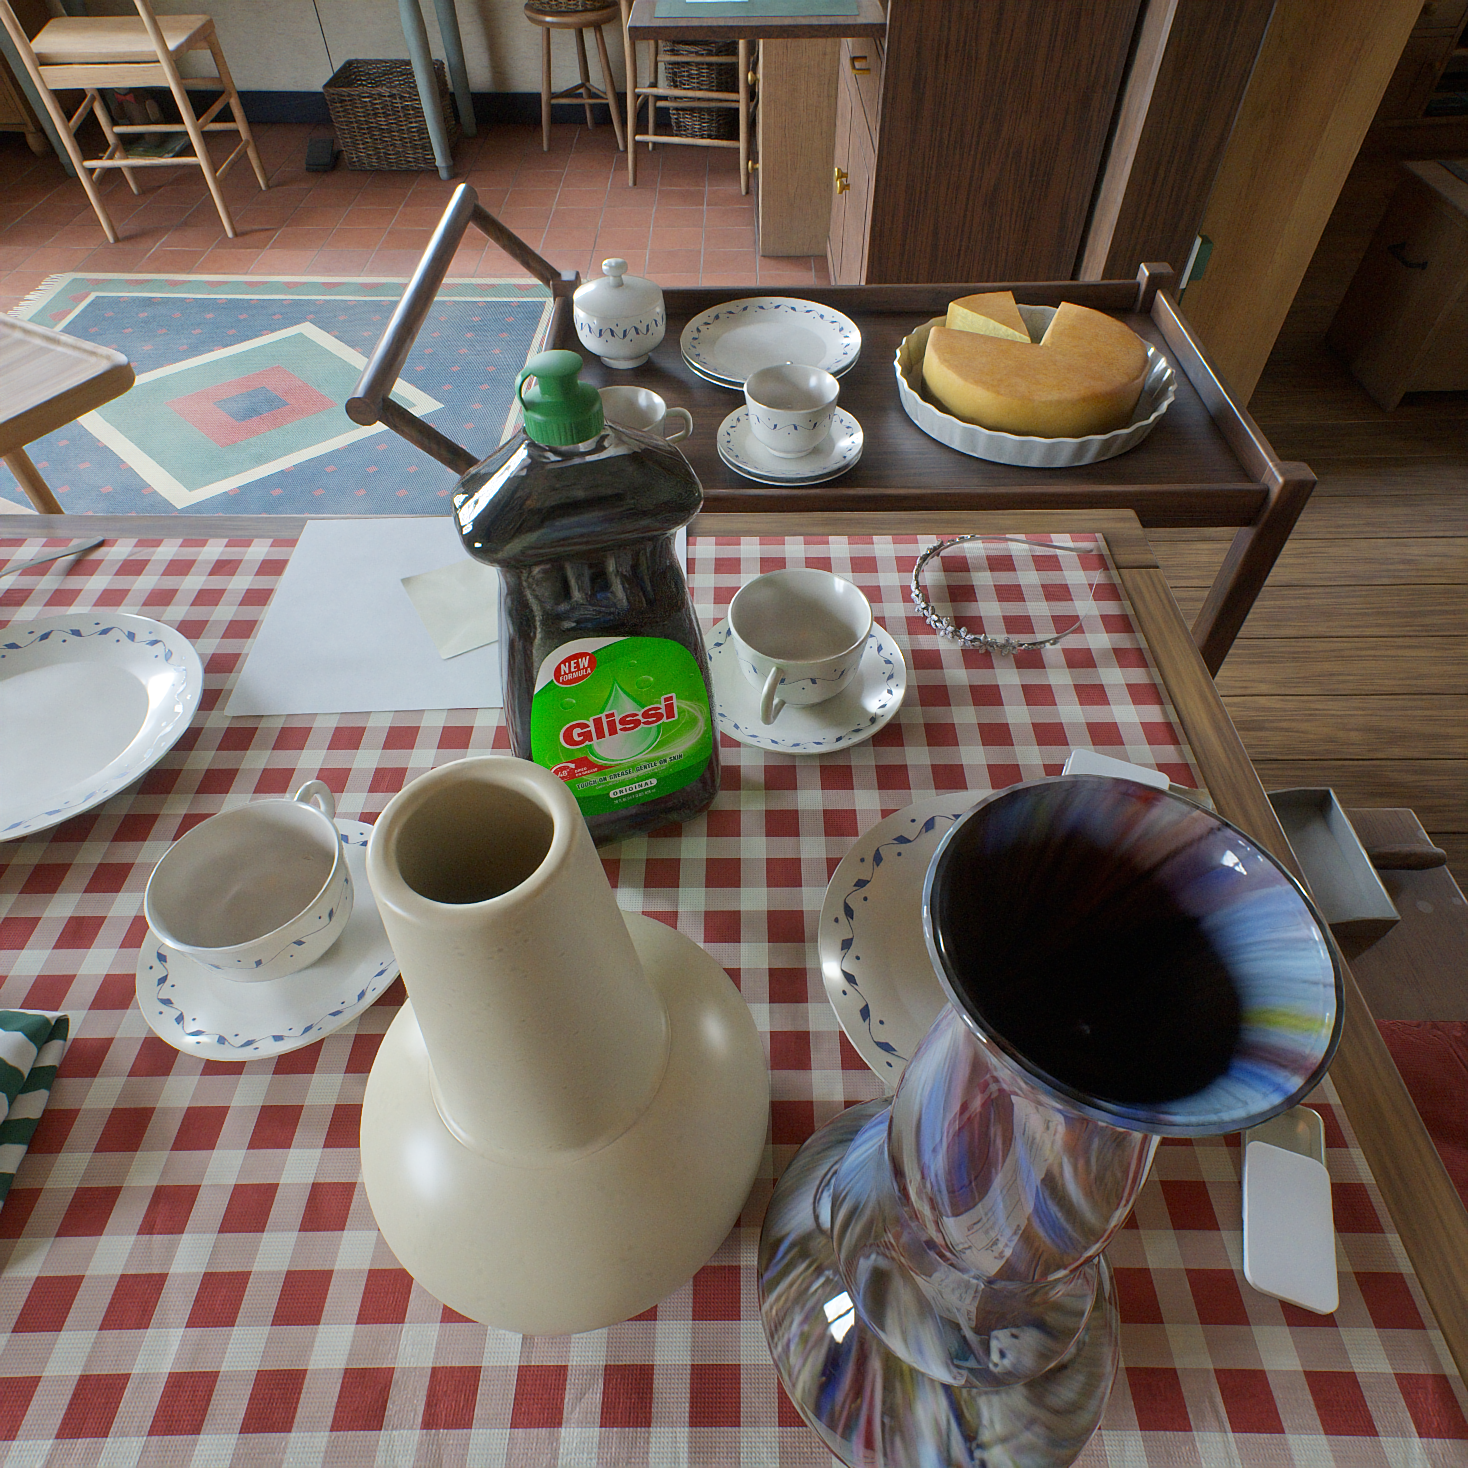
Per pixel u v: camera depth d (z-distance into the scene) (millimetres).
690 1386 375
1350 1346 384
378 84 3435
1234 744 592
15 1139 430
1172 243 1713
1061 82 1658
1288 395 2305
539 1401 373
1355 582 1846
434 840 274
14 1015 457
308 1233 413
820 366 1014
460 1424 369
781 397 922
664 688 473
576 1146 320
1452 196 2053
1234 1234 410
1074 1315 280
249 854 499
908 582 697
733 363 1025
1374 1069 457
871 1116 368
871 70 1785
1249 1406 371
